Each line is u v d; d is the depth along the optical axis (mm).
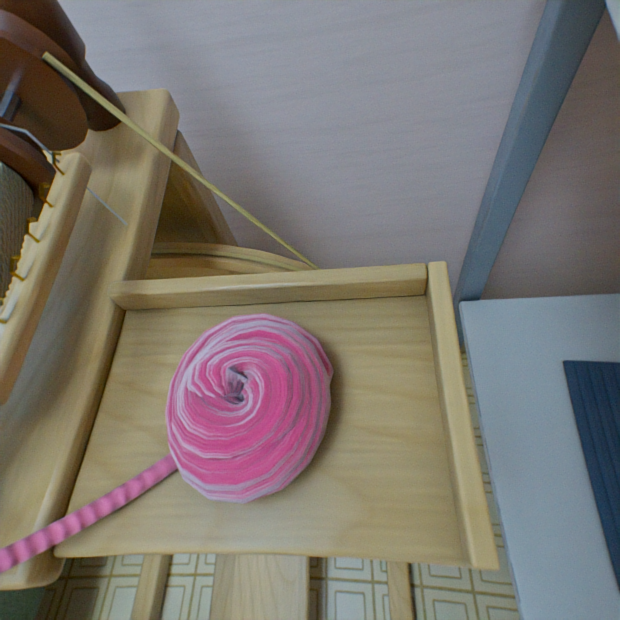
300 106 463
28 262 198
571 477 544
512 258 686
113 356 260
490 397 598
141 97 353
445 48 413
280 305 256
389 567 731
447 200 577
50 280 202
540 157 517
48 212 211
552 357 611
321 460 211
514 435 572
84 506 207
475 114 469
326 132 489
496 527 774
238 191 572
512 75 435
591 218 607
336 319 245
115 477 224
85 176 230
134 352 257
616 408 565
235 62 427
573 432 566
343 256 691
